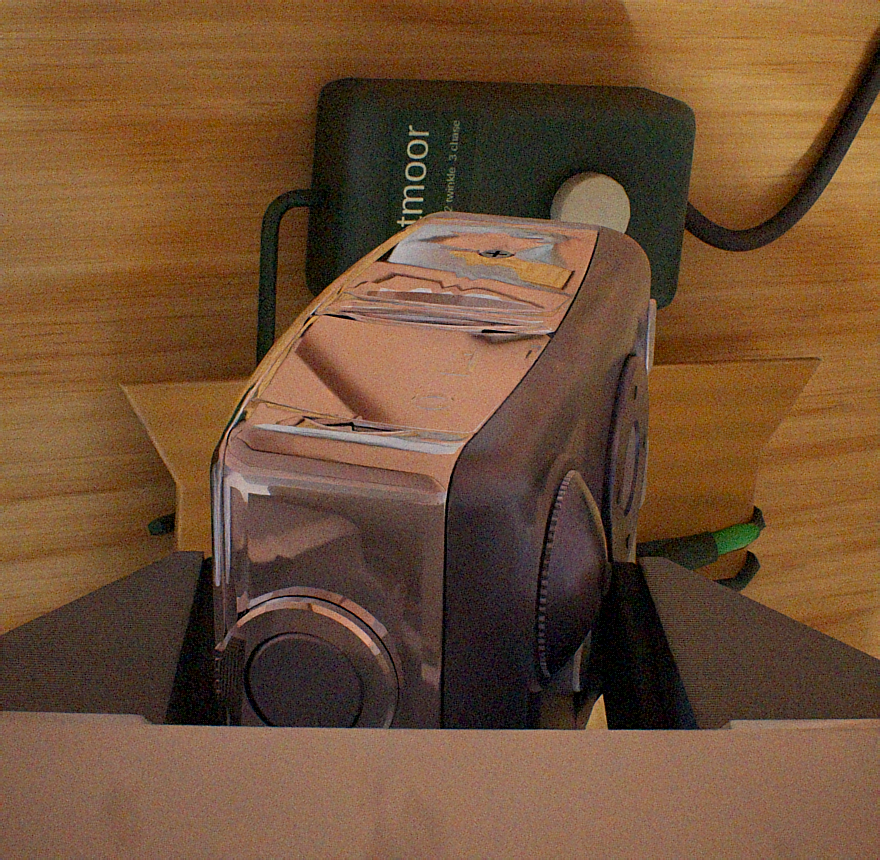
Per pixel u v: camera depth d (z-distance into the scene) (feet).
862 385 1.497
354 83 1.222
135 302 1.248
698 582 0.486
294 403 0.408
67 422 1.254
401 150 1.205
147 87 1.208
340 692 0.399
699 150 1.376
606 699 0.506
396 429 0.397
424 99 1.208
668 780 0.297
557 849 0.282
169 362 1.269
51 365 1.238
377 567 0.391
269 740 0.303
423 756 0.301
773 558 1.513
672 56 1.345
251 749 0.301
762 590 1.519
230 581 0.401
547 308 0.469
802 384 1.399
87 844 0.280
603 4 1.313
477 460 0.386
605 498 0.476
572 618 0.407
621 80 1.336
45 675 0.421
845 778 0.298
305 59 1.243
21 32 1.166
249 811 0.288
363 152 1.199
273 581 0.398
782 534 1.510
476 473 0.384
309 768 0.297
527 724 0.416
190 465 1.232
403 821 0.287
